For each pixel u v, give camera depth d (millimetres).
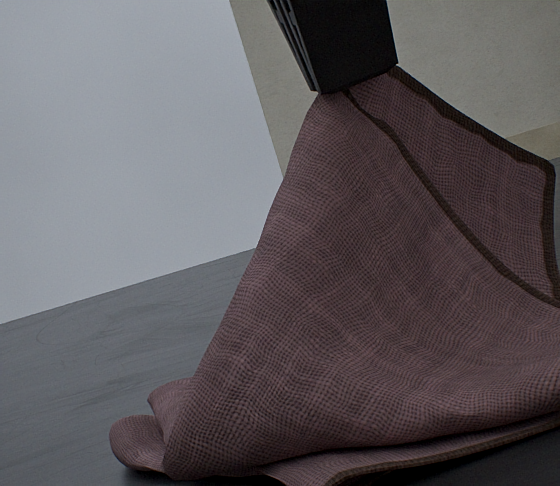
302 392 329
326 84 378
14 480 445
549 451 310
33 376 654
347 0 369
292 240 354
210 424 334
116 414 502
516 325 372
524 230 410
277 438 330
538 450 313
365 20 373
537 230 413
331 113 378
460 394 329
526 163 419
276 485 348
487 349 358
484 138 412
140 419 416
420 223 379
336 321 344
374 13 373
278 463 338
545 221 415
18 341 808
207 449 334
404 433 325
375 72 381
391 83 393
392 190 376
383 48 378
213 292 761
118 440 408
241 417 332
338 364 335
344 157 370
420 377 340
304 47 373
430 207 386
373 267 360
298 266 349
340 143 372
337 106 383
